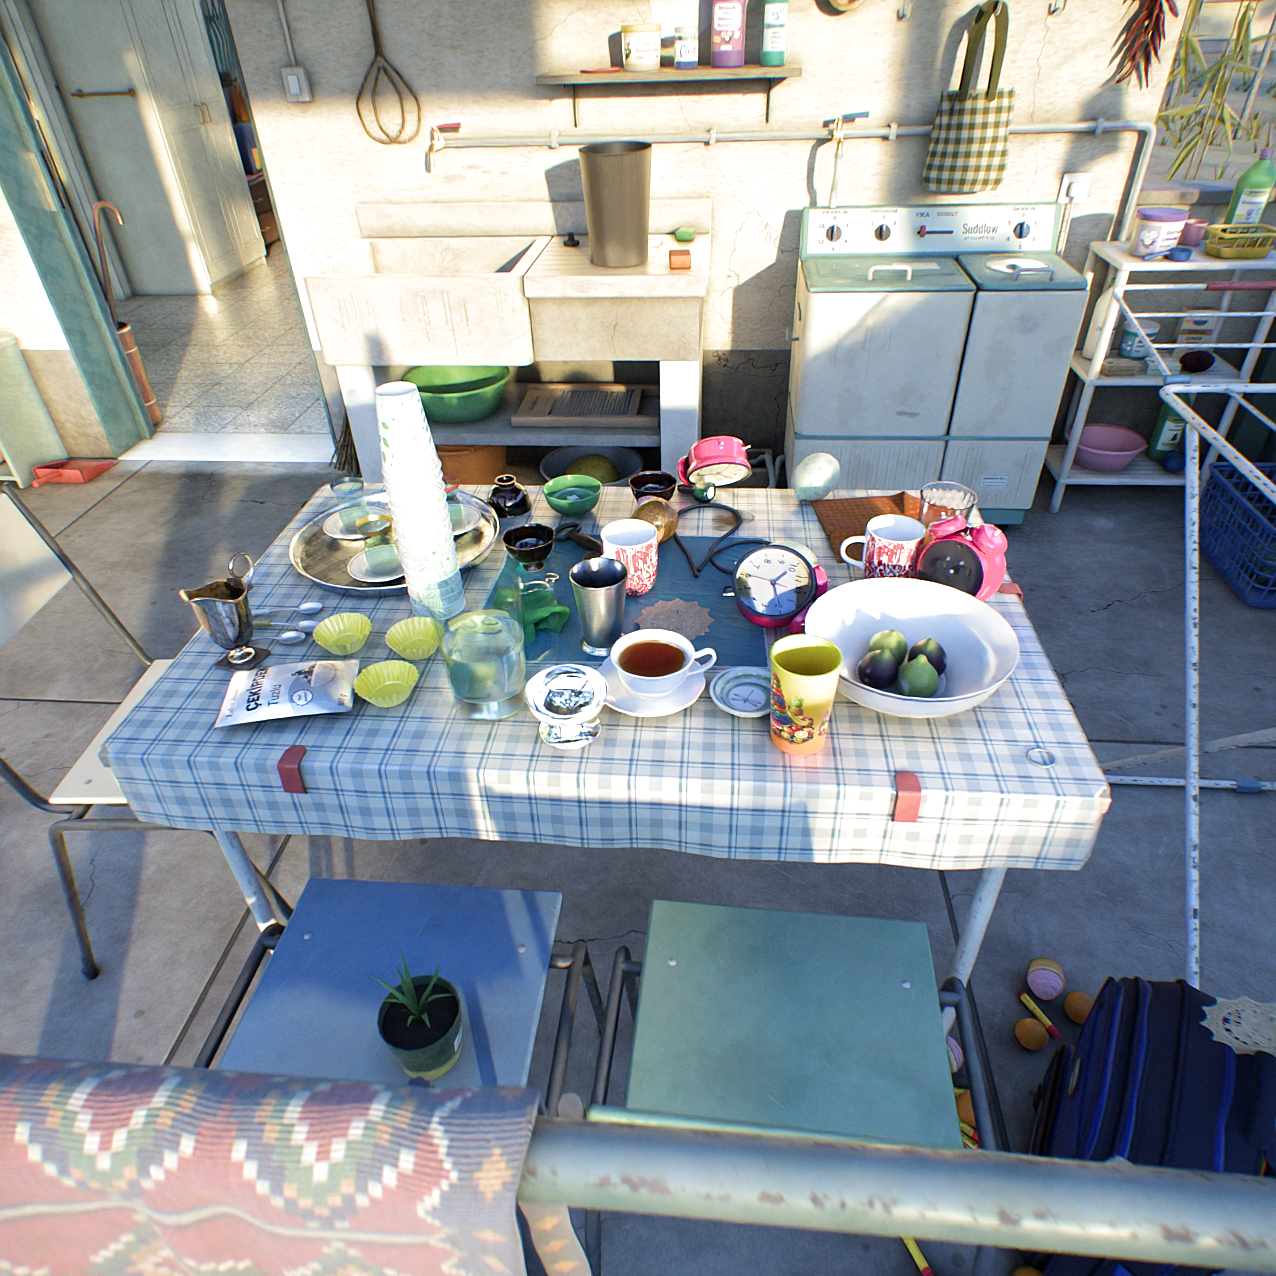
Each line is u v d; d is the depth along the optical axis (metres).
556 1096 1.022
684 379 2.681
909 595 1.192
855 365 2.588
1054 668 2.319
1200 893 1.735
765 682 1.115
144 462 3.579
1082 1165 0.458
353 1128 0.467
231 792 1.074
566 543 1.443
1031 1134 1.339
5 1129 0.482
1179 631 2.433
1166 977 1.591
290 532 1.504
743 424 3.281
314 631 1.212
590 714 1.011
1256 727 2.113
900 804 0.977
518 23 2.596
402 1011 1.016
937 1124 0.968
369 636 1.246
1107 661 2.336
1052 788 0.970
